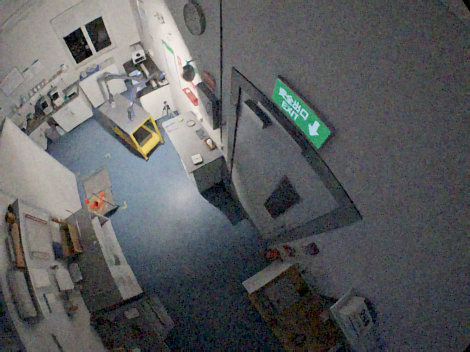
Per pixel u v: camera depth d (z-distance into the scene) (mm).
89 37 2646
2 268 717
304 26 490
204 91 1600
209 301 2378
